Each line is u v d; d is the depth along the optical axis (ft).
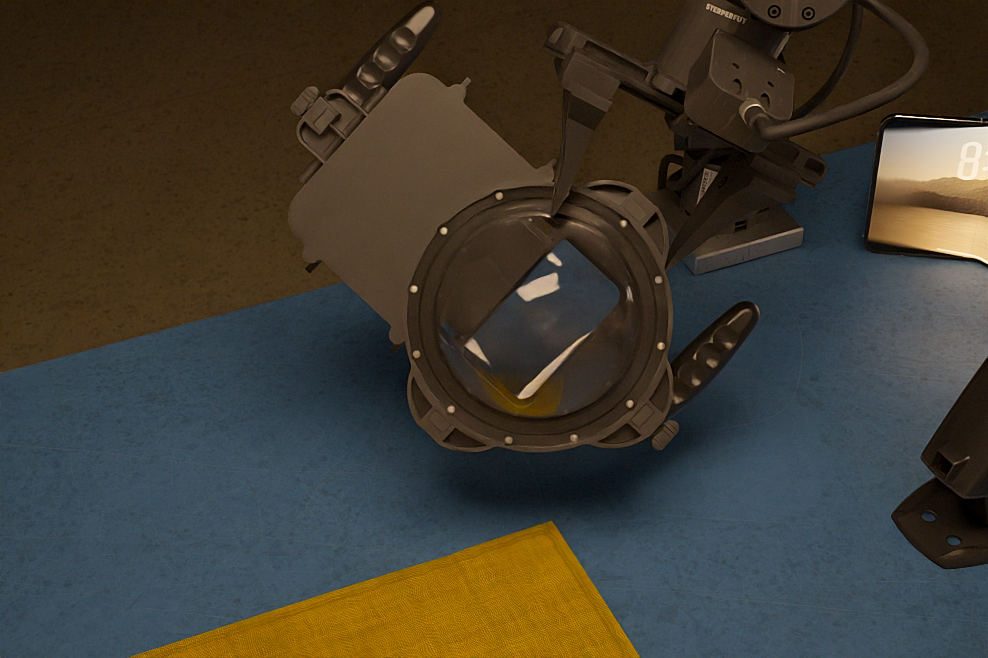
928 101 9.905
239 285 8.609
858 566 3.230
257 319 3.876
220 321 3.873
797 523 3.324
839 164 4.342
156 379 3.713
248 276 8.669
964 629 3.100
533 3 10.972
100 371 3.739
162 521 3.363
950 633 3.093
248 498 3.411
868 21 10.692
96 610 3.179
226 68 10.378
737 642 3.086
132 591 3.216
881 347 3.751
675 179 4.076
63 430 3.586
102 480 3.461
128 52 10.564
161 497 3.418
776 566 3.234
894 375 3.674
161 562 3.274
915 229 3.966
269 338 3.820
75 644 3.114
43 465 3.500
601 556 3.264
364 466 3.479
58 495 3.428
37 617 3.168
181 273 8.701
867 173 4.306
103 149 9.667
